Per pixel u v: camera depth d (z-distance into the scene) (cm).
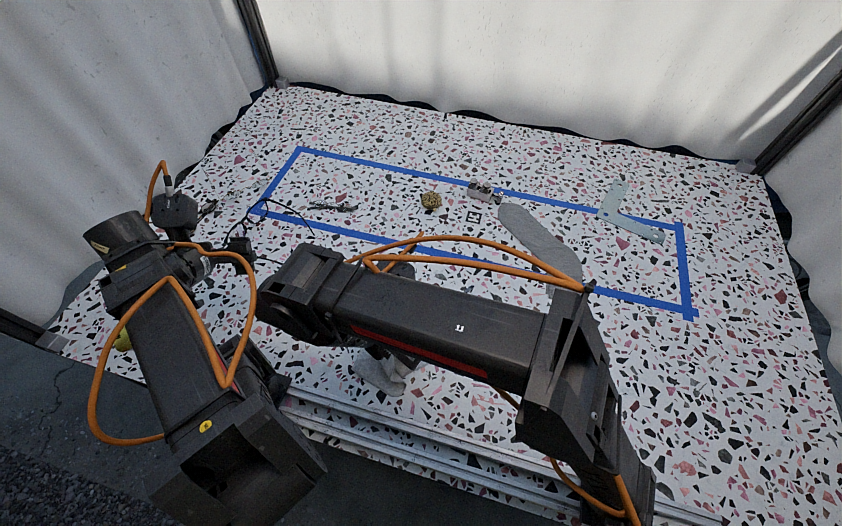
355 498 123.4
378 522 119.8
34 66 61.7
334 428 59.4
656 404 63.4
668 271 78.5
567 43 87.2
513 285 76.4
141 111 80.5
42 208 66.2
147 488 24.5
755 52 79.5
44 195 65.7
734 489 56.5
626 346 69.2
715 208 88.6
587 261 79.8
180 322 34.0
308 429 60.9
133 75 76.0
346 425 61.3
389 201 89.2
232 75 102.7
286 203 88.7
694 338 70.2
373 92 113.8
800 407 63.3
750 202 89.8
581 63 90.5
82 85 67.6
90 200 75.2
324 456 130.3
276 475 29.9
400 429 59.2
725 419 62.1
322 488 124.9
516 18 85.9
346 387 64.7
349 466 128.6
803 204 84.7
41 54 61.6
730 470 58.0
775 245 82.6
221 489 30.6
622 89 90.7
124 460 129.2
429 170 95.3
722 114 90.2
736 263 79.8
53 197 67.0
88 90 68.6
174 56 85.7
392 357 62.5
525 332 25.5
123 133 76.6
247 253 57.2
